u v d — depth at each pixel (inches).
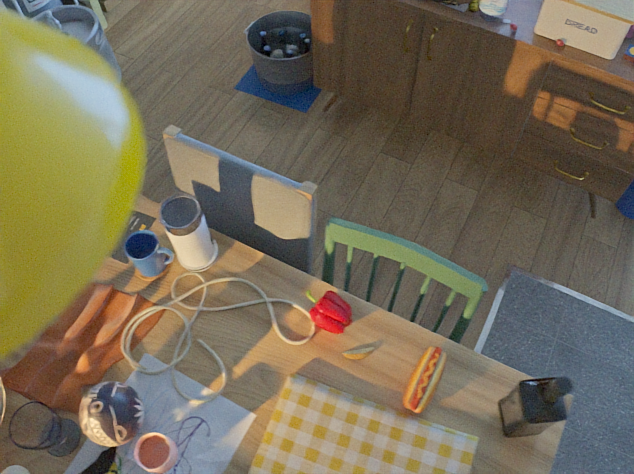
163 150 97.04
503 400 43.37
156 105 102.90
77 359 46.66
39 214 12.50
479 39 70.37
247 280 50.71
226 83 105.76
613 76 64.25
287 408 44.12
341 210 90.19
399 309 81.09
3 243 11.94
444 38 73.00
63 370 45.87
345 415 43.95
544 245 86.67
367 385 45.83
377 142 97.73
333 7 77.79
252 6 118.61
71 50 15.29
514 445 43.07
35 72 13.15
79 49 15.86
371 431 43.27
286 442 42.79
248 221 55.34
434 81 80.18
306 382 45.27
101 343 46.57
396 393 45.45
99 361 46.31
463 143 97.67
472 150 96.83
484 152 96.61
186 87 105.33
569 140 76.40
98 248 13.96
